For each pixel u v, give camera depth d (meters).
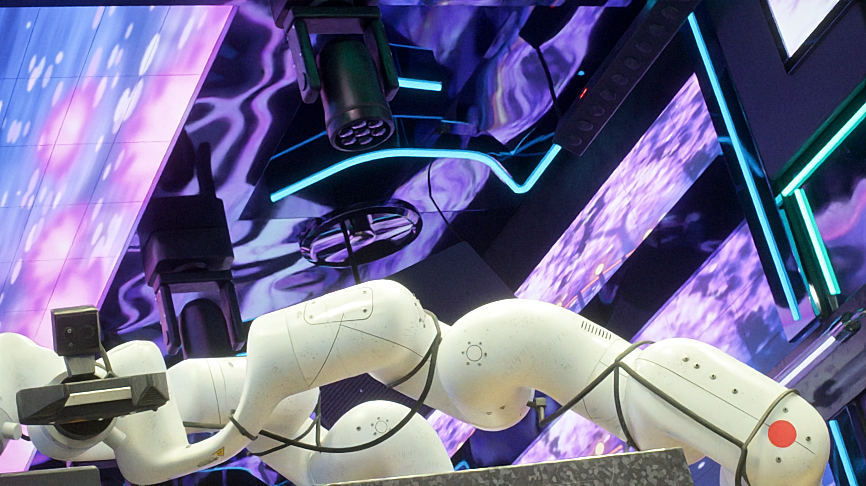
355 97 4.506
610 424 1.904
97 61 4.872
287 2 4.630
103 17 4.709
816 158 4.712
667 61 5.338
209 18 4.829
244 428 1.954
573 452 5.919
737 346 5.093
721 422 1.788
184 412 2.268
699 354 1.819
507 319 1.902
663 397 1.796
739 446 1.770
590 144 5.743
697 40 5.096
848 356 4.618
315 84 4.528
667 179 5.367
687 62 5.247
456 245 5.805
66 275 5.845
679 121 5.297
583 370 1.900
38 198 5.399
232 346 5.697
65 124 5.095
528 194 6.107
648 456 1.389
